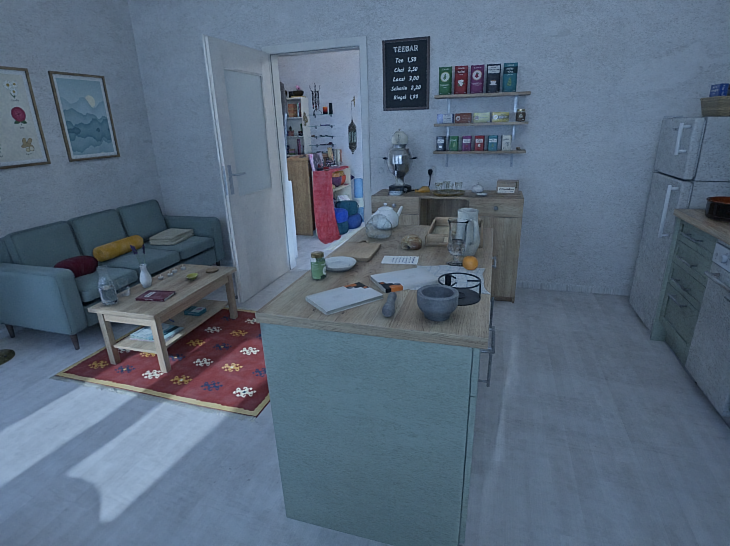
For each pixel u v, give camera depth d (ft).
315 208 18.254
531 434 6.498
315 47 11.752
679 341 7.858
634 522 4.957
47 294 8.907
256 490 5.649
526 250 11.944
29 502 5.489
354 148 20.185
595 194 10.928
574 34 9.896
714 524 4.856
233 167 10.919
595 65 9.979
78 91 11.672
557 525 4.982
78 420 7.130
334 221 18.435
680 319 7.941
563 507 5.218
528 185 11.352
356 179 20.545
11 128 10.055
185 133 13.976
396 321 3.898
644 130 10.119
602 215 11.044
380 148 12.216
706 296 6.898
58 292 8.850
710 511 5.027
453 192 11.373
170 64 13.297
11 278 9.129
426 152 11.867
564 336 9.429
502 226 10.604
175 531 5.069
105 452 6.386
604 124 10.337
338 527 5.003
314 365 4.272
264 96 12.106
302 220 18.918
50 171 11.125
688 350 7.474
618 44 9.698
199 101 13.430
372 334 3.865
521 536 4.869
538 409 7.062
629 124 10.174
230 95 10.648
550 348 8.954
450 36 10.706
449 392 3.904
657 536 4.764
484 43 10.531
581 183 10.942
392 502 4.596
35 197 10.793
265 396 7.648
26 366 8.878
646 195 10.575
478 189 11.177
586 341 9.176
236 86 10.862
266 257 12.889
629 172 10.521
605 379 7.797
